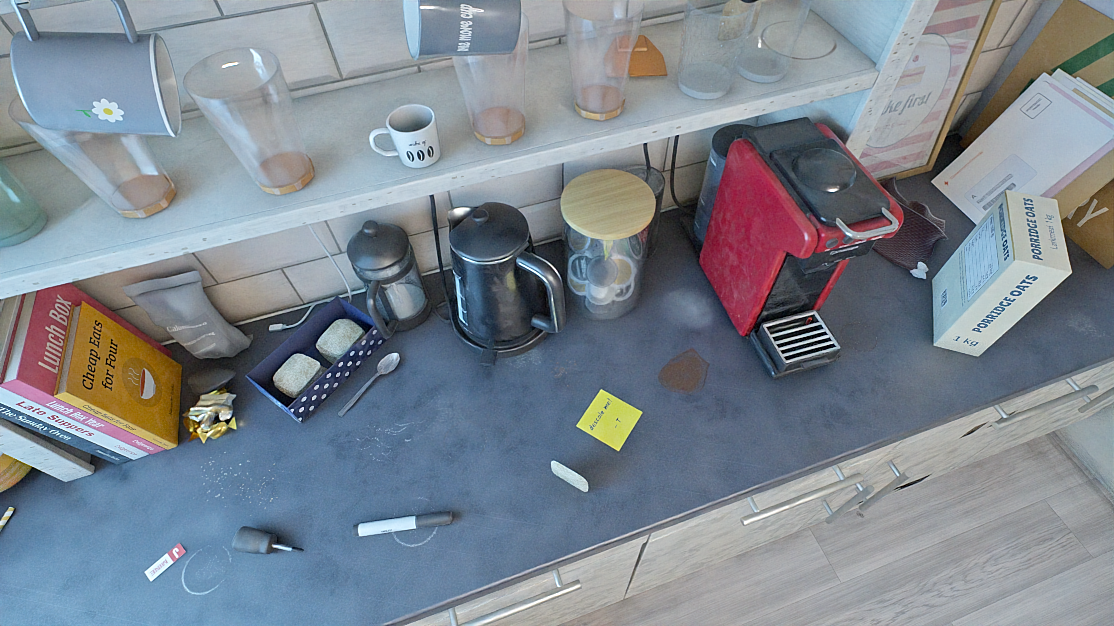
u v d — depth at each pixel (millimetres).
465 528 801
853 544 1639
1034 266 779
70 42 416
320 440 882
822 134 820
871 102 783
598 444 870
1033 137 1049
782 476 836
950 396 905
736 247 898
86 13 597
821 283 888
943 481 1740
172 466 862
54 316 760
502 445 872
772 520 1232
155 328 960
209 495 835
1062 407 1348
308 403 889
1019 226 817
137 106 435
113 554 790
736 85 731
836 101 843
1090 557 1607
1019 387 912
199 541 798
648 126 686
